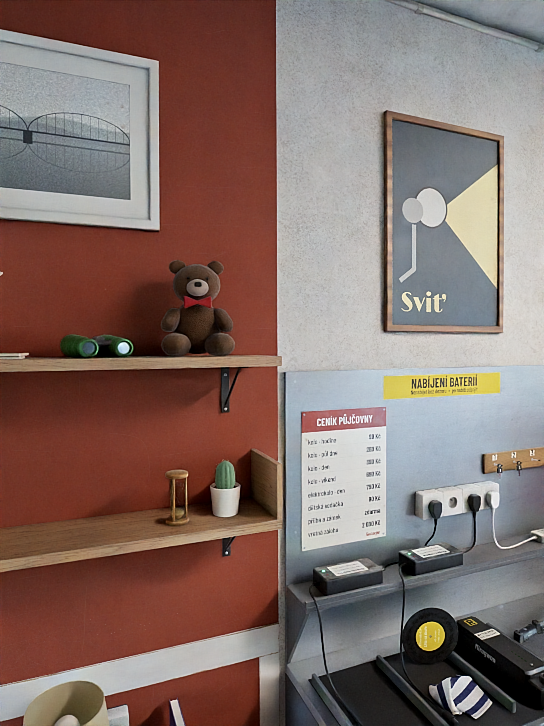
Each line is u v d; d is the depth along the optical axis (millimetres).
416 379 1561
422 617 1394
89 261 1196
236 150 1330
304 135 1408
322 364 1448
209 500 1326
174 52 1260
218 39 1304
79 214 1166
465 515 1655
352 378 1472
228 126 1320
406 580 1400
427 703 1246
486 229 1664
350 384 1470
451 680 1283
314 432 1425
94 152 1185
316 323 1437
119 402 1231
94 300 1202
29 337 1150
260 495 1296
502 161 1673
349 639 1492
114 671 1236
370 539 1511
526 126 1739
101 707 1059
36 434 1160
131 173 1218
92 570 1215
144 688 1271
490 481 1678
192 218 1289
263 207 1364
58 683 1186
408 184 1537
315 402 1427
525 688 1256
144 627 1267
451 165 1601
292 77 1389
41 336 1159
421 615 1393
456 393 1625
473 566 1496
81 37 1175
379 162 1507
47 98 1142
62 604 1190
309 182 1418
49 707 1124
